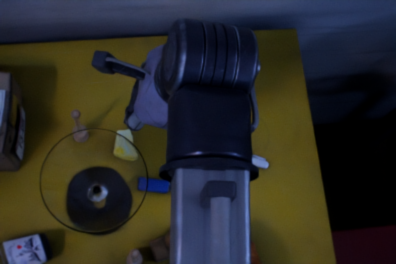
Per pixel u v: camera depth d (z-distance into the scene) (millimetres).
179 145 510
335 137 1731
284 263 873
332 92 1382
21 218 850
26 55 917
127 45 939
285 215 893
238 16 967
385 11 1010
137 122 712
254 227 883
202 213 490
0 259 832
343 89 1371
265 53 961
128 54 935
